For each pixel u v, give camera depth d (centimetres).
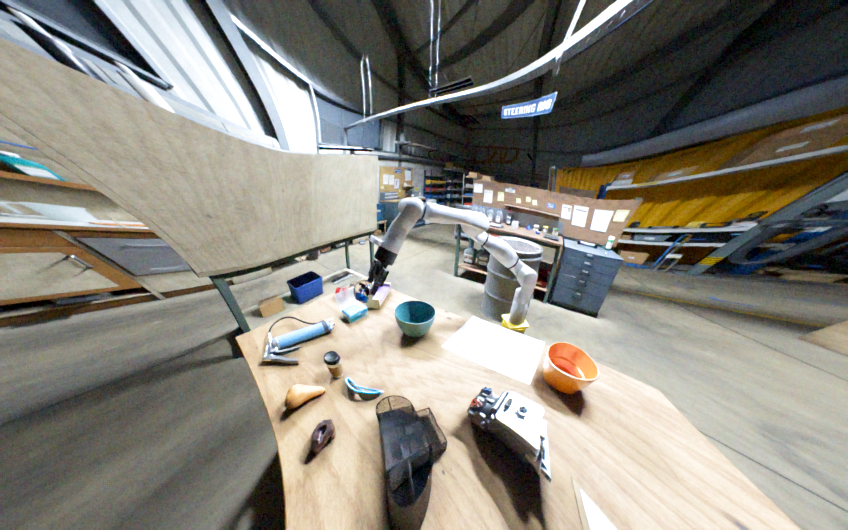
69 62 105.6
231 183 120.2
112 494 107.7
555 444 49.3
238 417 118.5
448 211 78.6
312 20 353.2
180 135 109.2
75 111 99.5
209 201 116.1
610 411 58.6
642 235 441.0
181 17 275.0
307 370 67.3
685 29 542.5
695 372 173.1
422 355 83.8
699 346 203.5
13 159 222.6
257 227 135.8
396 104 533.4
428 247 487.2
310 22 351.5
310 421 51.1
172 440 117.0
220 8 280.6
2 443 135.2
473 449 46.9
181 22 275.4
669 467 52.0
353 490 41.0
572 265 235.1
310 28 352.5
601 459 49.2
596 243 240.0
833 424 161.0
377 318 106.1
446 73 581.3
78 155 100.1
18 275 208.1
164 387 142.5
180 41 274.4
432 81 585.4
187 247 115.2
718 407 150.7
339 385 63.9
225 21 281.7
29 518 109.8
